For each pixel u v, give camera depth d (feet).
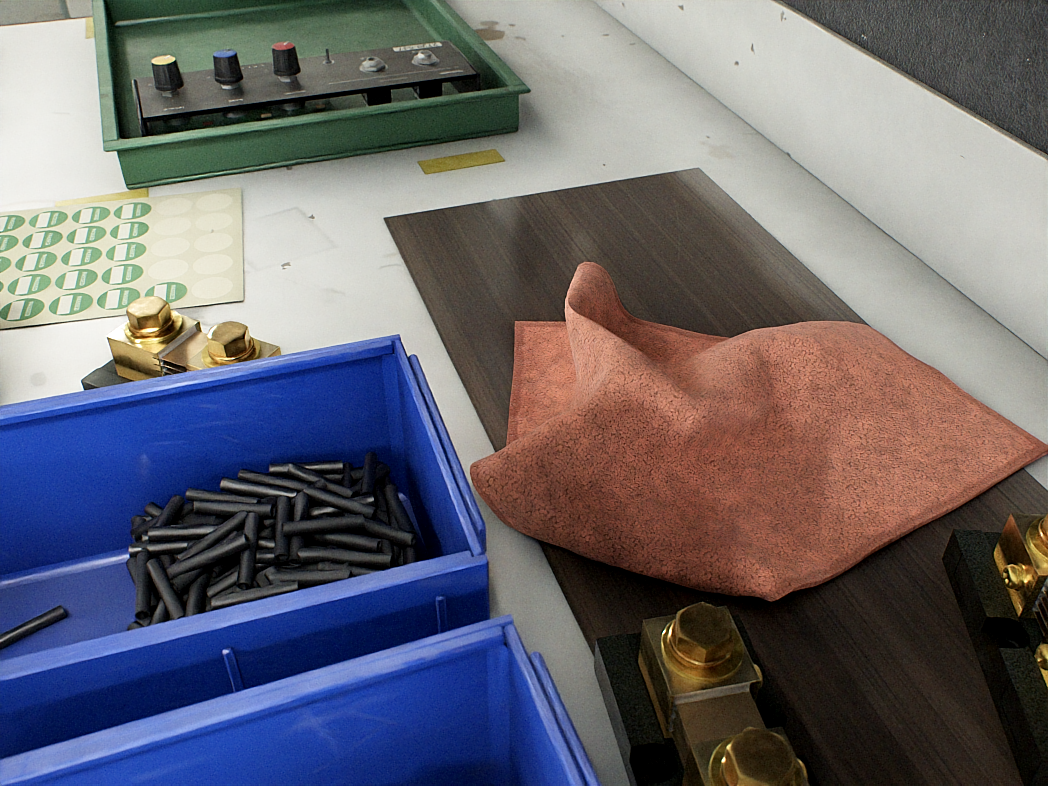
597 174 1.932
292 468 1.081
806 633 1.068
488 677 0.810
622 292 1.594
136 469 1.073
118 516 1.103
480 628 0.774
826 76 1.823
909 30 1.616
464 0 2.771
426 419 0.971
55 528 1.086
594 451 1.171
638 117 2.145
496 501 1.163
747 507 1.205
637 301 1.573
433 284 1.612
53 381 1.418
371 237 1.740
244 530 0.990
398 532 1.009
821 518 1.190
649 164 1.966
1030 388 1.408
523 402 1.362
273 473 1.092
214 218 1.787
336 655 0.839
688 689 0.882
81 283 1.617
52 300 1.578
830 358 1.346
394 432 1.151
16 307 1.562
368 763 0.824
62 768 0.685
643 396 1.190
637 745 0.907
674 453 1.226
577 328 1.284
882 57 1.692
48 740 0.792
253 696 0.726
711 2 2.158
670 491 1.211
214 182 1.903
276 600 0.796
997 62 1.455
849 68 1.755
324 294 1.597
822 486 1.234
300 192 1.871
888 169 1.710
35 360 1.457
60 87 2.273
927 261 1.662
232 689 0.824
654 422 1.200
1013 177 1.448
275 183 1.900
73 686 0.765
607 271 1.644
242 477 1.076
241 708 0.719
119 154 1.828
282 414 1.090
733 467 1.260
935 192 1.610
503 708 0.831
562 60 2.410
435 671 0.782
